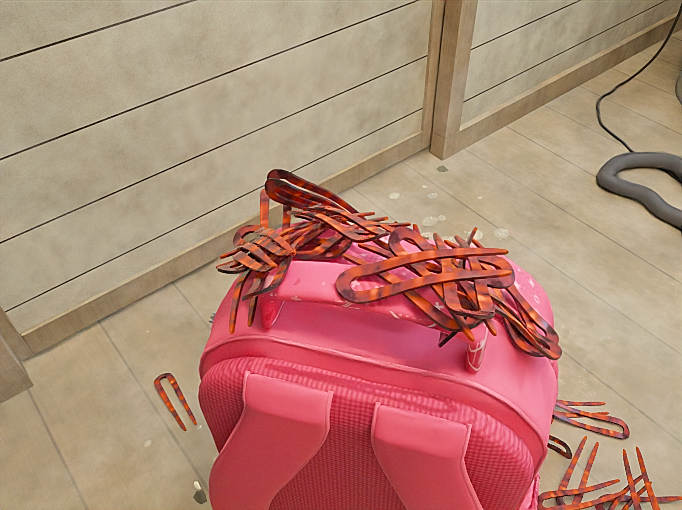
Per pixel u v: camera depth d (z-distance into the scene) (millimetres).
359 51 1050
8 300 884
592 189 1242
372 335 449
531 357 455
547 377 463
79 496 814
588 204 1210
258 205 1107
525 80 1377
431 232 1161
